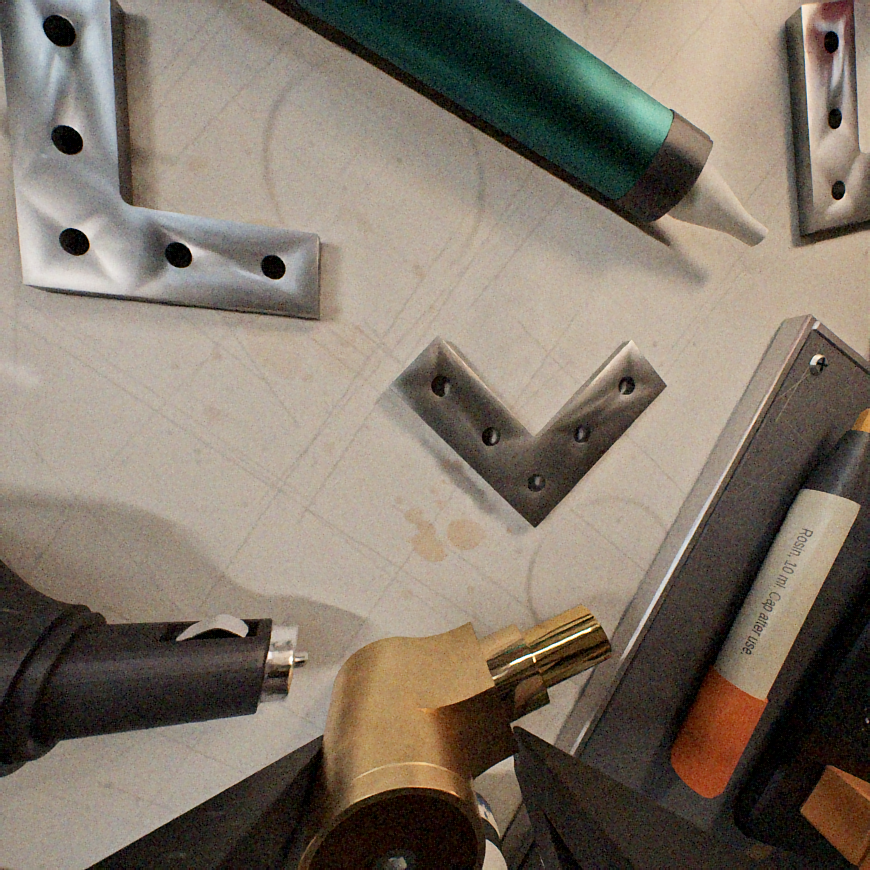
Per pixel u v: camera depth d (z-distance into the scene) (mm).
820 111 99
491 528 102
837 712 116
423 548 99
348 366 89
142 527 85
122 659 68
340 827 60
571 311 98
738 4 95
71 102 69
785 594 102
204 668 72
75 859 93
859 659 115
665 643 110
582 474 101
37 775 88
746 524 110
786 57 100
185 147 77
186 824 54
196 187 78
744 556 111
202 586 90
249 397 86
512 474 97
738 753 102
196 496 87
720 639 114
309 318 86
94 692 65
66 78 68
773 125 102
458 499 99
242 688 74
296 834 68
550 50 70
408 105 84
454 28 68
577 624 94
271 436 88
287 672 79
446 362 89
